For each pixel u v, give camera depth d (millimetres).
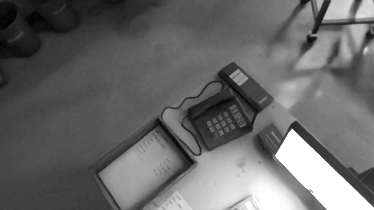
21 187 1965
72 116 2143
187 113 1227
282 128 1157
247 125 1123
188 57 2243
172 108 1241
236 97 1177
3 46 2492
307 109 1970
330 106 1961
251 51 2204
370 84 1994
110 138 2040
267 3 2373
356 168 1783
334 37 2175
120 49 2345
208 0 2453
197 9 2427
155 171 1135
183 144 1174
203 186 1099
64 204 1887
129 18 2467
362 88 1989
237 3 2407
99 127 2083
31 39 2323
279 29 2257
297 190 1057
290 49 2174
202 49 2259
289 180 1074
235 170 1110
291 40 2205
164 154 1159
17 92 2283
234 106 1161
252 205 1035
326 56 2118
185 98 1252
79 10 2567
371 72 2029
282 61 2140
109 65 2293
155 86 2171
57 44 2437
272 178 1083
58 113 2166
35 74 2335
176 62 2237
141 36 2375
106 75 2258
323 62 2101
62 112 2166
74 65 2330
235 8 2388
